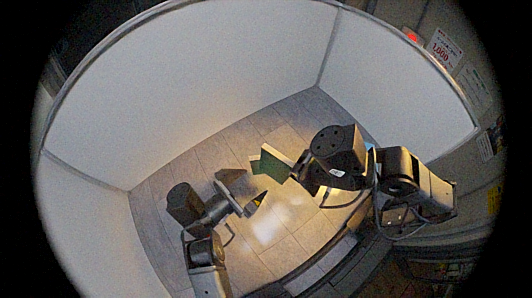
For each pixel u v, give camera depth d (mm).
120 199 408
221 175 310
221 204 271
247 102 669
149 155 478
